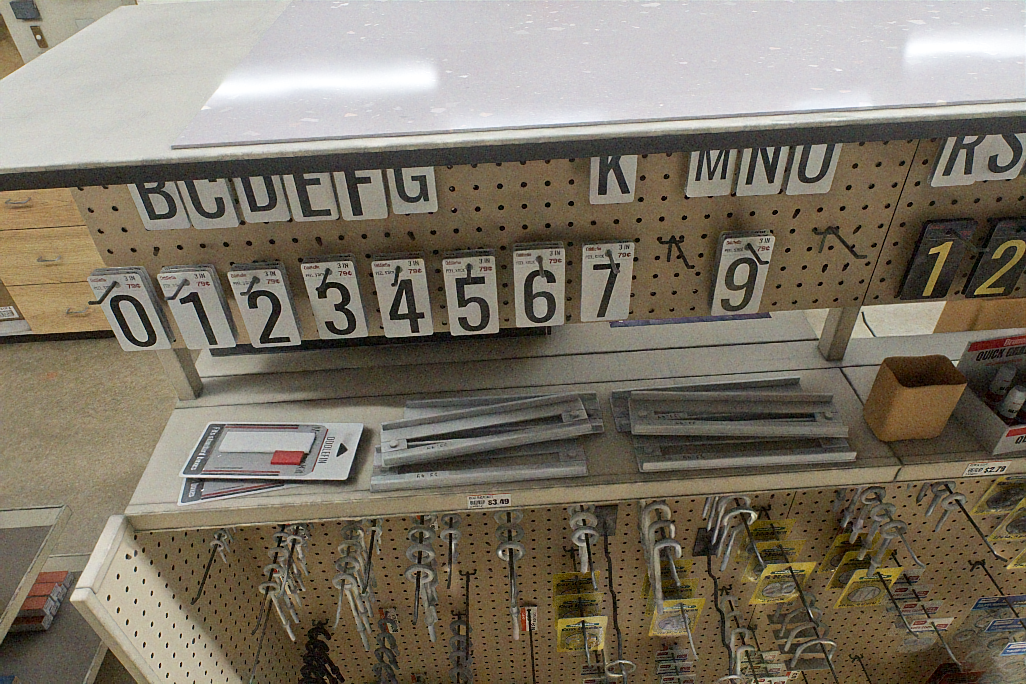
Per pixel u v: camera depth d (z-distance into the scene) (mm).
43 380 2866
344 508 779
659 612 984
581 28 667
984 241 768
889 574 1047
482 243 766
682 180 729
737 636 1359
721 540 968
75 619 1849
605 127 479
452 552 908
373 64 602
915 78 523
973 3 685
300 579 1054
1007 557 1227
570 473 777
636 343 966
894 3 696
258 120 507
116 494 2374
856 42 599
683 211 753
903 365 796
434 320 830
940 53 567
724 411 828
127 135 502
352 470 801
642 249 781
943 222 745
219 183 667
